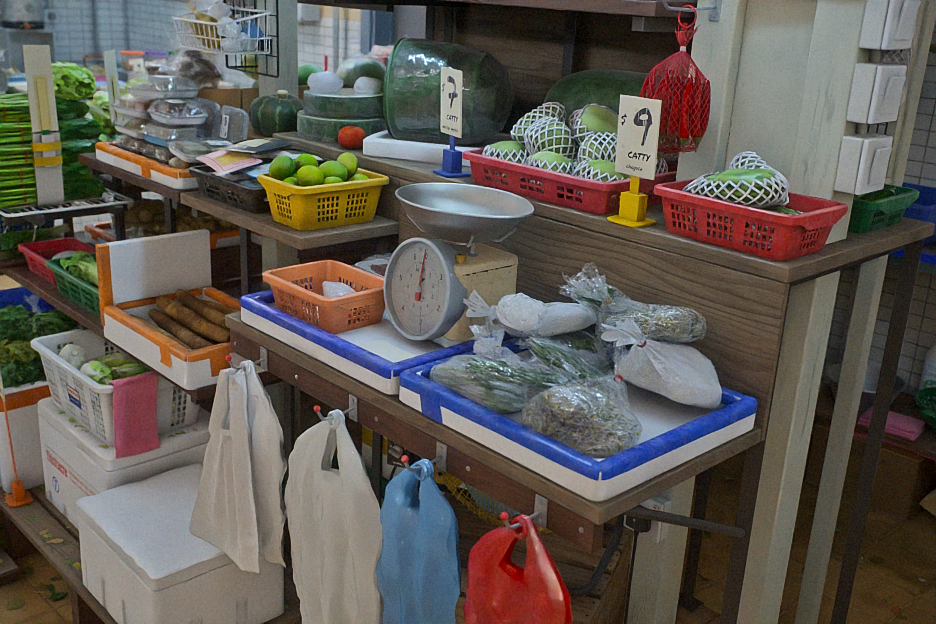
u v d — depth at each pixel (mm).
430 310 1695
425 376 1556
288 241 1966
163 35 6659
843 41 1511
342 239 2003
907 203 1734
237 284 2920
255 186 2128
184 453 2428
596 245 1707
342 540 1648
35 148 2606
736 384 1552
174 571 1997
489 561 1377
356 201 2052
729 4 1638
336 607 1691
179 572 2005
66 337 2570
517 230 1840
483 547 1390
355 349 1624
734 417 1463
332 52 5334
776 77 1631
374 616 1632
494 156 1892
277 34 2439
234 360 2190
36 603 2471
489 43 2520
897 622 2578
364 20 5042
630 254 1657
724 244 1549
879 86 1483
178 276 2492
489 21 2506
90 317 2542
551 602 1302
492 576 1373
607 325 1462
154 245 2423
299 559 1763
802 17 1580
